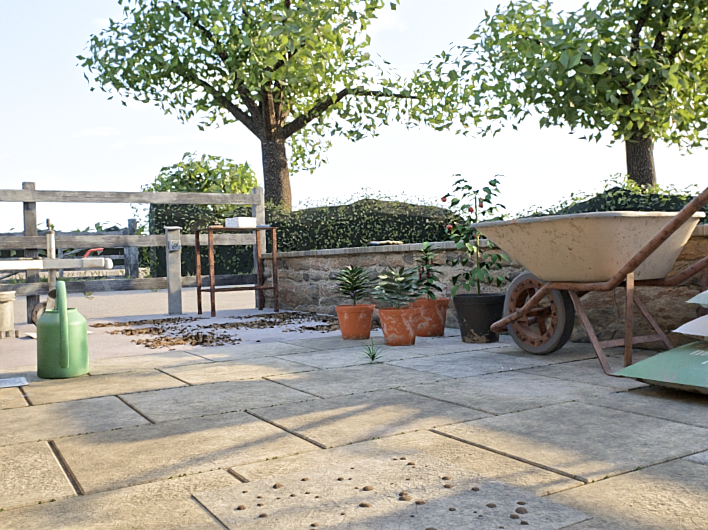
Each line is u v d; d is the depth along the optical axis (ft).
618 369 7.763
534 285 9.061
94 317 19.363
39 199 17.457
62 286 8.583
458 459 4.529
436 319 11.548
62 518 3.703
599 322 9.991
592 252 7.425
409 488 3.966
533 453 4.601
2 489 4.229
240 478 4.331
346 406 6.294
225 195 19.967
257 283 19.634
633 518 3.428
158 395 7.155
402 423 5.570
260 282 19.582
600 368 7.874
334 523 3.476
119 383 7.980
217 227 17.859
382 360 9.079
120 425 5.839
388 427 5.453
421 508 3.643
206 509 3.763
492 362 8.578
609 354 8.912
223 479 4.278
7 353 11.294
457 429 5.312
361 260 15.707
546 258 8.004
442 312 11.595
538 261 8.140
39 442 5.367
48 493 4.122
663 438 4.860
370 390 7.031
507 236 8.328
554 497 3.763
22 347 12.107
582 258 7.555
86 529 3.533
